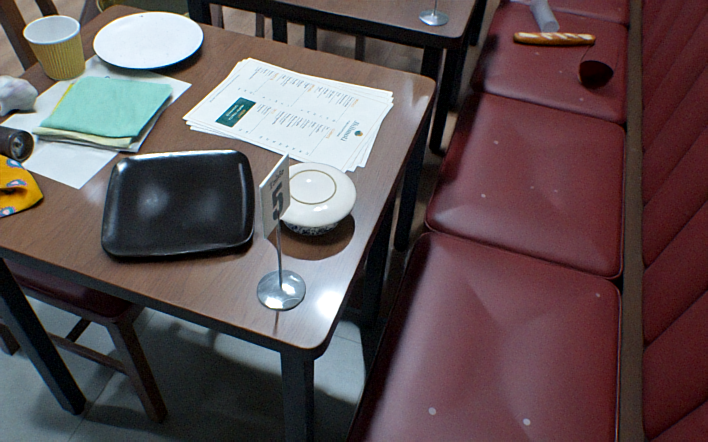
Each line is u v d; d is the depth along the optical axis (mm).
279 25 1957
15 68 2355
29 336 1163
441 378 1031
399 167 949
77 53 1041
